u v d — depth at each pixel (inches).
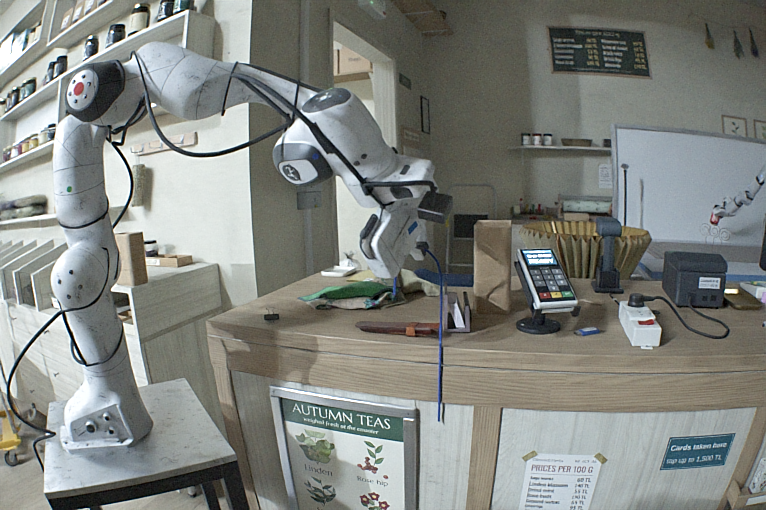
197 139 64.01
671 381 25.54
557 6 132.23
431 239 161.69
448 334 33.24
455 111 152.97
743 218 102.97
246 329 36.17
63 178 24.40
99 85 21.78
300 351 34.66
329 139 23.42
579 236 62.40
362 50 106.02
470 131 152.66
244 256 64.54
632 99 130.70
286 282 72.69
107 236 28.71
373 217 26.56
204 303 63.65
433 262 165.59
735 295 37.24
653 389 26.09
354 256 176.01
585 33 130.95
